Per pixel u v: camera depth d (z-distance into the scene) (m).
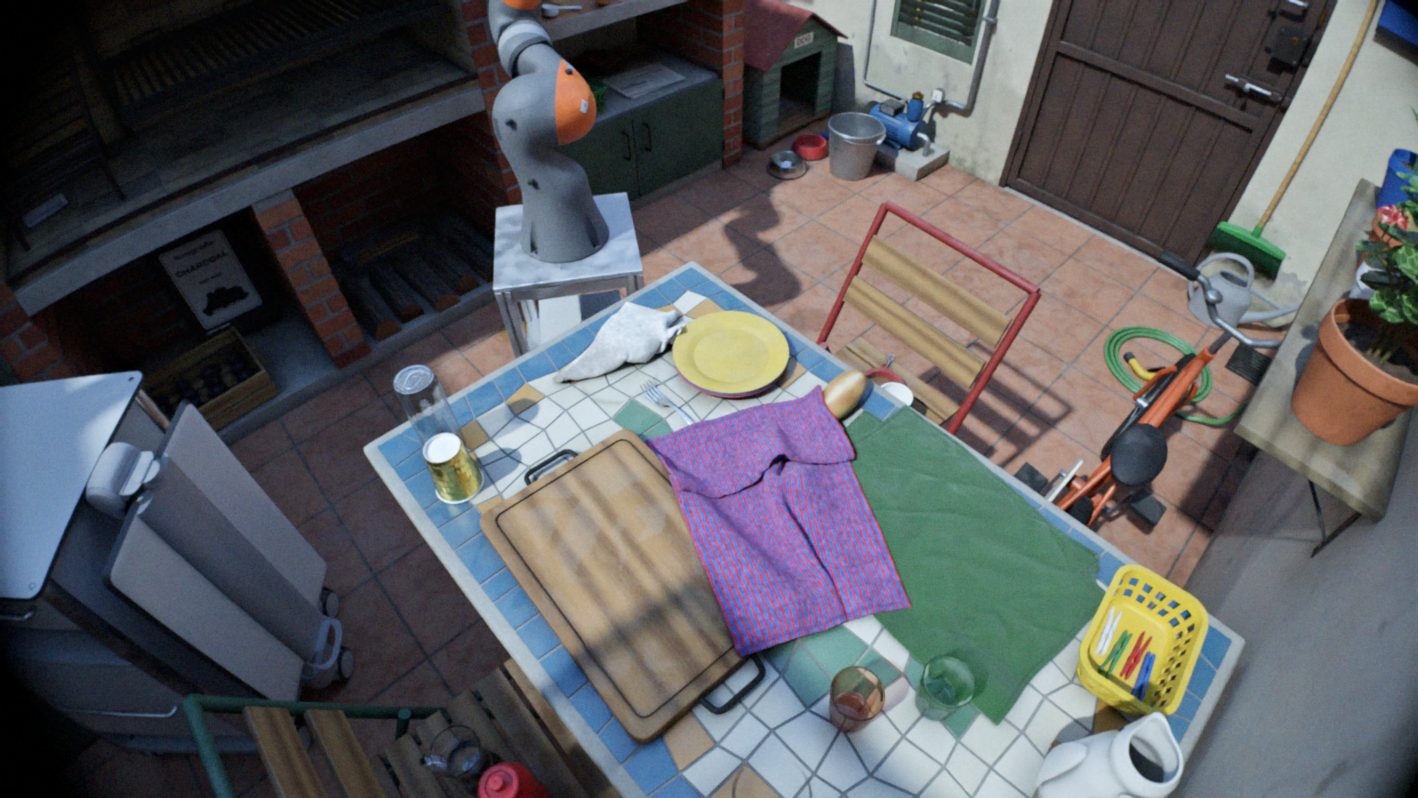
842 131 3.120
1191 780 0.804
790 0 3.380
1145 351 2.378
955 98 3.018
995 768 0.806
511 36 1.594
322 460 2.007
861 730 0.839
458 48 1.983
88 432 0.962
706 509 1.014
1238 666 0.943
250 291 2.202
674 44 2.937
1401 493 0.760
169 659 1.051
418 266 2.489
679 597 0.927
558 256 1.757
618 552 0.972
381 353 2.276
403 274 2.452
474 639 1.653
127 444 0.938
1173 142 2.450
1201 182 2.448
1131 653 0.891
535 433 1.151
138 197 1.567
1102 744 0.670
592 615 0.908
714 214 2.905
